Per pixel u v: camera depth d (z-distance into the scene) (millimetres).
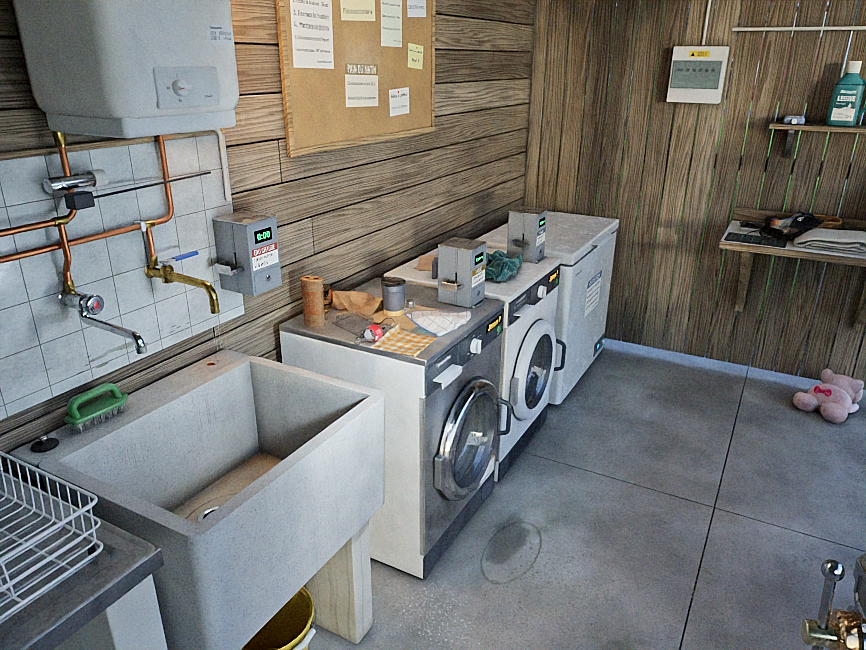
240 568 1380
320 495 1597
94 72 1270
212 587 1316
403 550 2292
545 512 2663
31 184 1445
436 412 2108
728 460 3020
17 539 1188
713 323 3830
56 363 1577
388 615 2165
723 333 3822
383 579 2314
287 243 2243
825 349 3588
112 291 1673
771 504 2723
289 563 1539
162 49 1327
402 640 2073
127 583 1141
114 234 1618
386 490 2231
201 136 1825
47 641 1023
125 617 1205
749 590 2281
